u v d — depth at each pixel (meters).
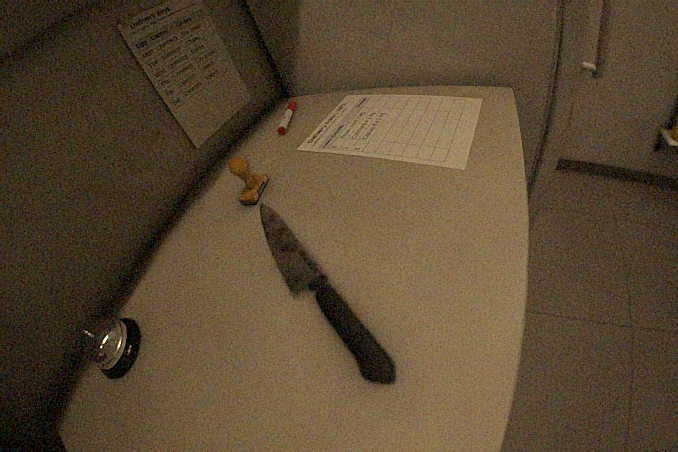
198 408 0.237
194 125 0.509
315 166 0.438
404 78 0.551
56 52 0.245
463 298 0.237
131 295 0.385
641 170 0.993
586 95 0.925
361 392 0.213
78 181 0.329
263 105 0.683
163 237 0.457
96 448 0.218
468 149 0.358
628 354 0.655
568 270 0.968
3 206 0.224
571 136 1.124
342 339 0.231
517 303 0.215
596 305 0.829
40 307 0.280
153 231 0.470
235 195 0.460
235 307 0.310
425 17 0.423
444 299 0.243
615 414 0.556
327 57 0.578
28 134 0.242
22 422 0.215
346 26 0.498
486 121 0.387
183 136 0.497
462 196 0.312
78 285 0.342
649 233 0.871
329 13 0.484
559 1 0.291
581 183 1.195
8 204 0.231
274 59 0.631
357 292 0.277
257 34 0.606
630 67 0.698
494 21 0.372
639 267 0.817
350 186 0.382
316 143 0.482
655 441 0.409
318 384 0.227
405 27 0.455
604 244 0.957
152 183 0.455
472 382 0.189
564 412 0.655
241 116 0.625
